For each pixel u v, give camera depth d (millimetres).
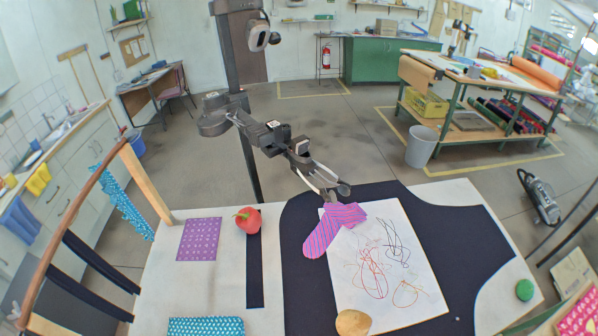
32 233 763
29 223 741
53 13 1100
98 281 1212
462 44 3542
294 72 3969
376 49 3192
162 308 491
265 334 451
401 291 500
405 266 552
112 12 1926
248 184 1955
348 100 3200
